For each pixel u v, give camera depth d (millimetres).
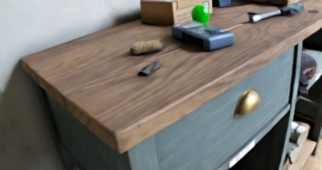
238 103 511
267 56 483
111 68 470
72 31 698
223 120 494
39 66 528
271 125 658
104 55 536
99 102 365
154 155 375
